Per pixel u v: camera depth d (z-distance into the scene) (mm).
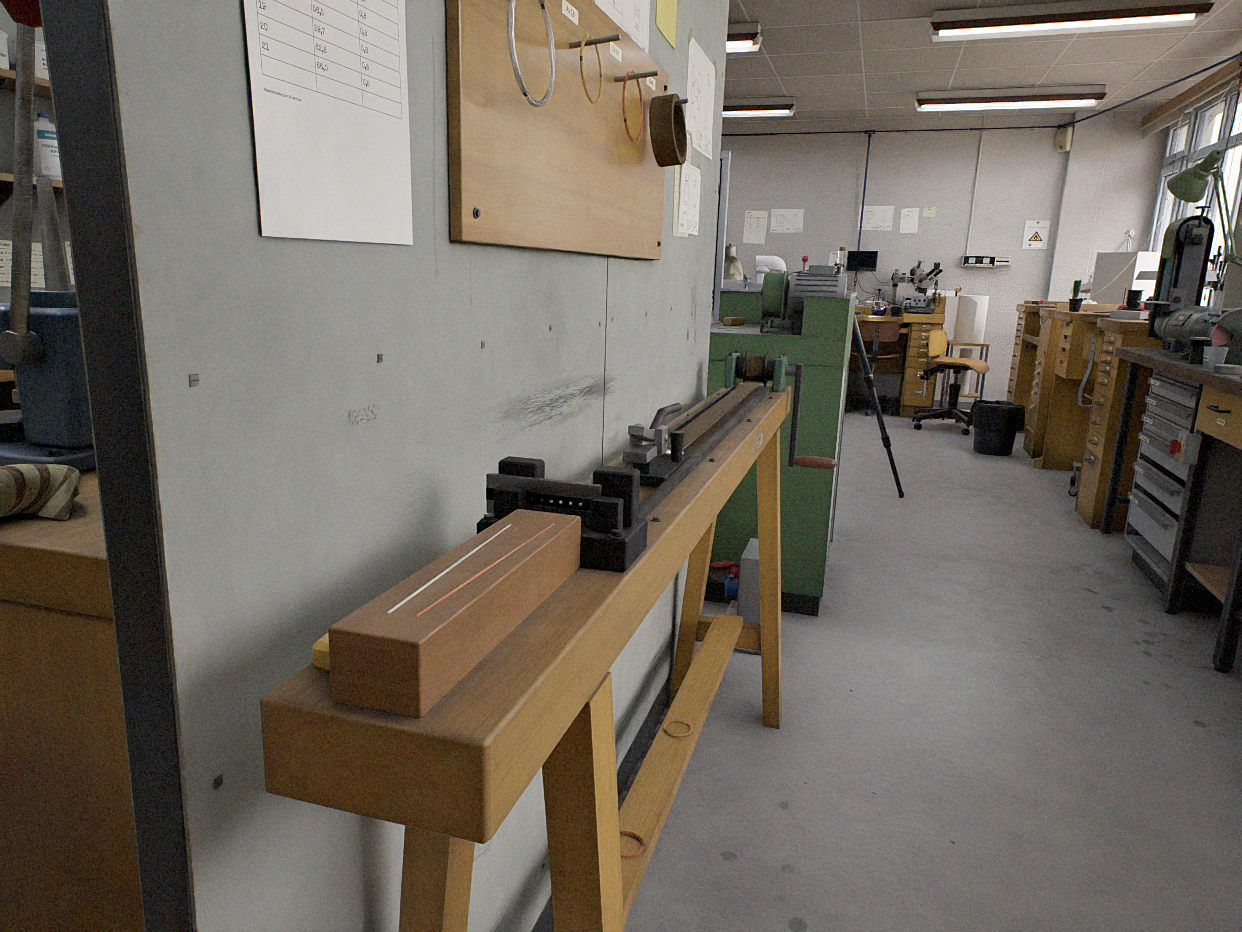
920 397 7073
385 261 774
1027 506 4416
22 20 795
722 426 1618
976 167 7304
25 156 836
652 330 1720
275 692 567
